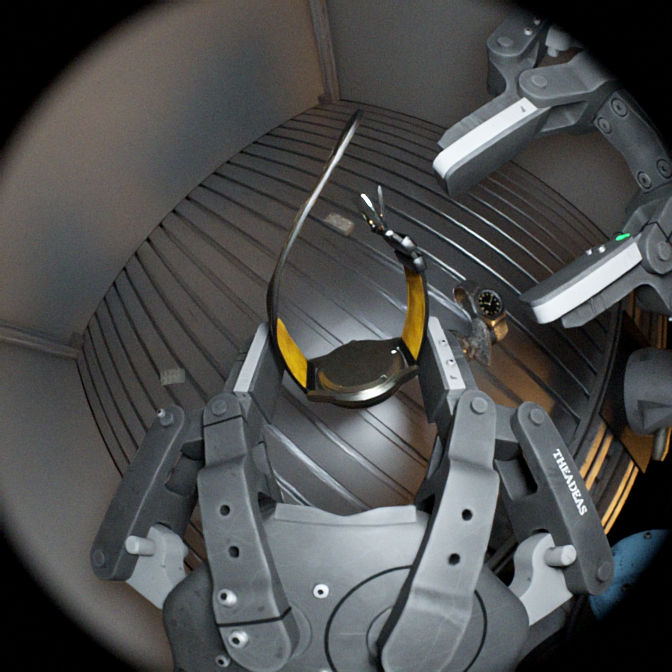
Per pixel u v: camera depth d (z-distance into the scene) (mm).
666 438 85
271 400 83
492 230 282
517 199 293
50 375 241
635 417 133
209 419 59
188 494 57
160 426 56
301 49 272
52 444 171
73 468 182
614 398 158
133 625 73
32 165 98
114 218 287
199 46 159
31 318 214
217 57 198
